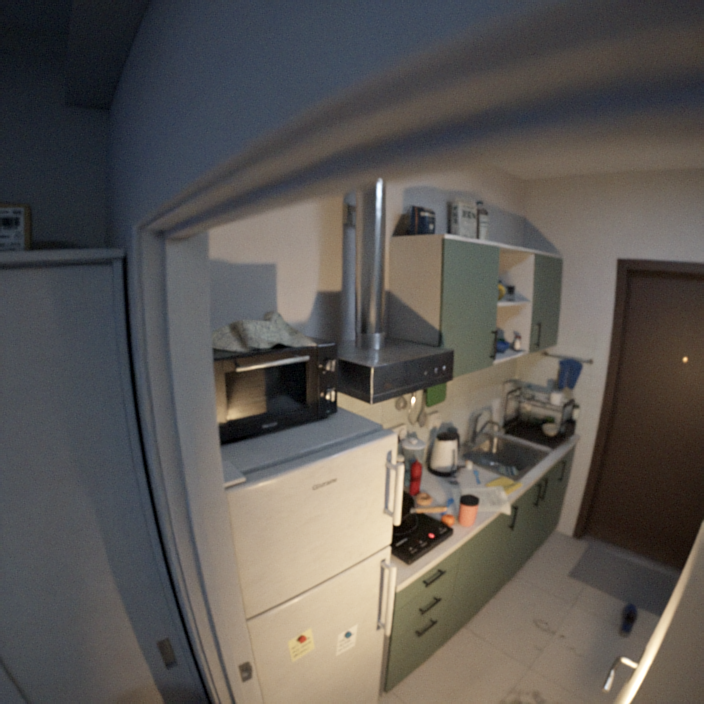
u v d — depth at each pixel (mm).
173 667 787
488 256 1806
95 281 617
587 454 2475
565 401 2589
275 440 1030
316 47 150
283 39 170
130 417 670
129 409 667
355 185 238
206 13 291
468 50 103
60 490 606
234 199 336
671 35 67
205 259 608
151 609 744
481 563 1745
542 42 89
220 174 266
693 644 292
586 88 106
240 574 816
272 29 201
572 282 2471
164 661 769
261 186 287
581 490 2516
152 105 463
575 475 2552
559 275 2469
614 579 2044
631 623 1647
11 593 537
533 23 84
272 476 849
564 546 2469
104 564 669
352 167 210
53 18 708
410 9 108
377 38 122
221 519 681
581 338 2460
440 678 1534
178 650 795
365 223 1453
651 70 85
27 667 546
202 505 639
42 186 885
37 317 557
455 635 1805
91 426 640
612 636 1614
